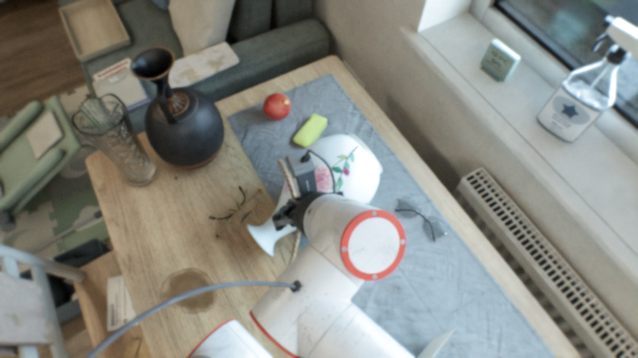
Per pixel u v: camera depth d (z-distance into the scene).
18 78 2.112
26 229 1.674
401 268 0.868
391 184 0.972
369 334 0.415
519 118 0.917
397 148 1.025
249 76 1.381
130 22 1.695
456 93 0.977
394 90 1.300
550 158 0.864
